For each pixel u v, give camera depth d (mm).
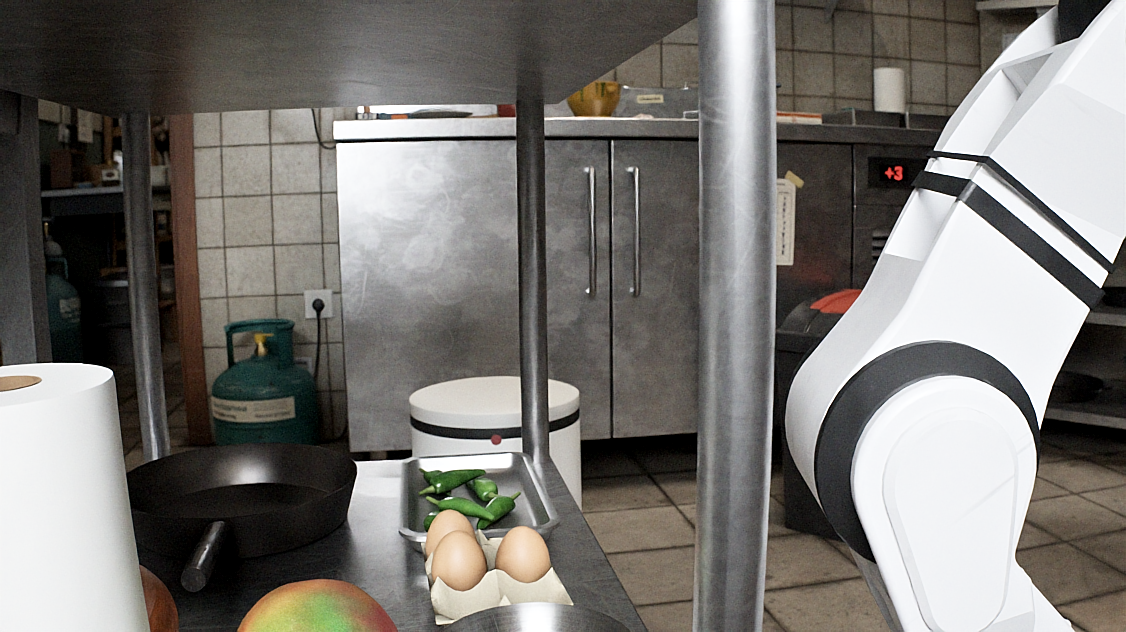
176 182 2454
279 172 2521
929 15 2832
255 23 481
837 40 2782
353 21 496
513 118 1943
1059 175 473
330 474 896
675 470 2343
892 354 493
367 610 475
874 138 2111
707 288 356
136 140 875
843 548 1776
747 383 354
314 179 2544
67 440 363
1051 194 480
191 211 2476
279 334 2330
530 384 996
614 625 520
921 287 496
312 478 910
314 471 910
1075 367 2798
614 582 689
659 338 2111
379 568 715
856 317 570
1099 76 443
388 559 734
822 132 2083
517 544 639
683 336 2122
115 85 670
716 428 360
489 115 2227
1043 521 1849
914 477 462
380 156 1929
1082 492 2018
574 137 2020
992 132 568
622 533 1903
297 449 922
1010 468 458
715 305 353
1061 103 451
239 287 2547
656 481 2254
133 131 872
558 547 763
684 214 2079
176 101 810
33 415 348
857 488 476
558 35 567
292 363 2388
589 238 2001
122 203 3734
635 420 2130
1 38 440
